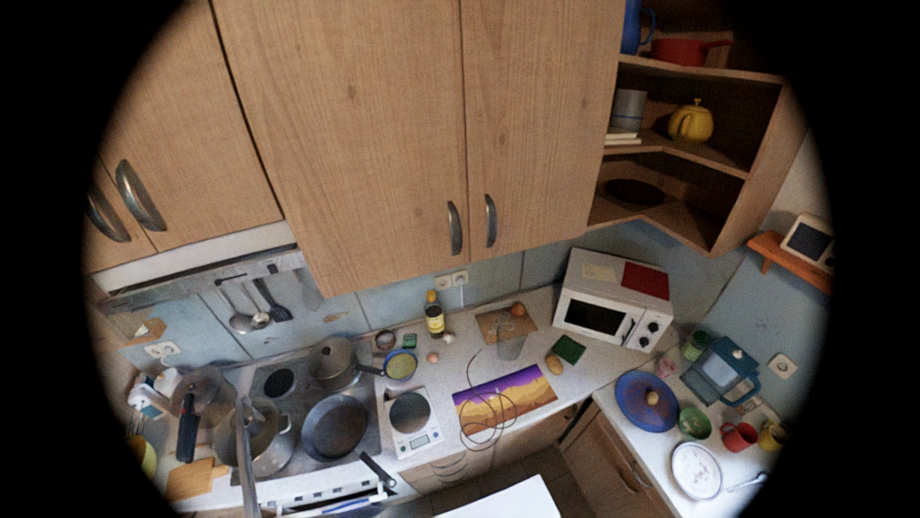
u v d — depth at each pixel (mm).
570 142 590
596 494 1048
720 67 660
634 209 897
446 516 696
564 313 1097
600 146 623
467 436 820
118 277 446
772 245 582
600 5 423
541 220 699
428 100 449
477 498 1274
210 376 844
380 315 1162
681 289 1048
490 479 1354
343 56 367
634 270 1079
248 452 624
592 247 1384
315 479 704
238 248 531
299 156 430
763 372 720
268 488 665
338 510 765
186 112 323
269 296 925
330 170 462
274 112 377
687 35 719
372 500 800
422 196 553
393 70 403
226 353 998
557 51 460
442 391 963
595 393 904
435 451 785
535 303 1316
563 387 939
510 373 1007
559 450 1451
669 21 757
